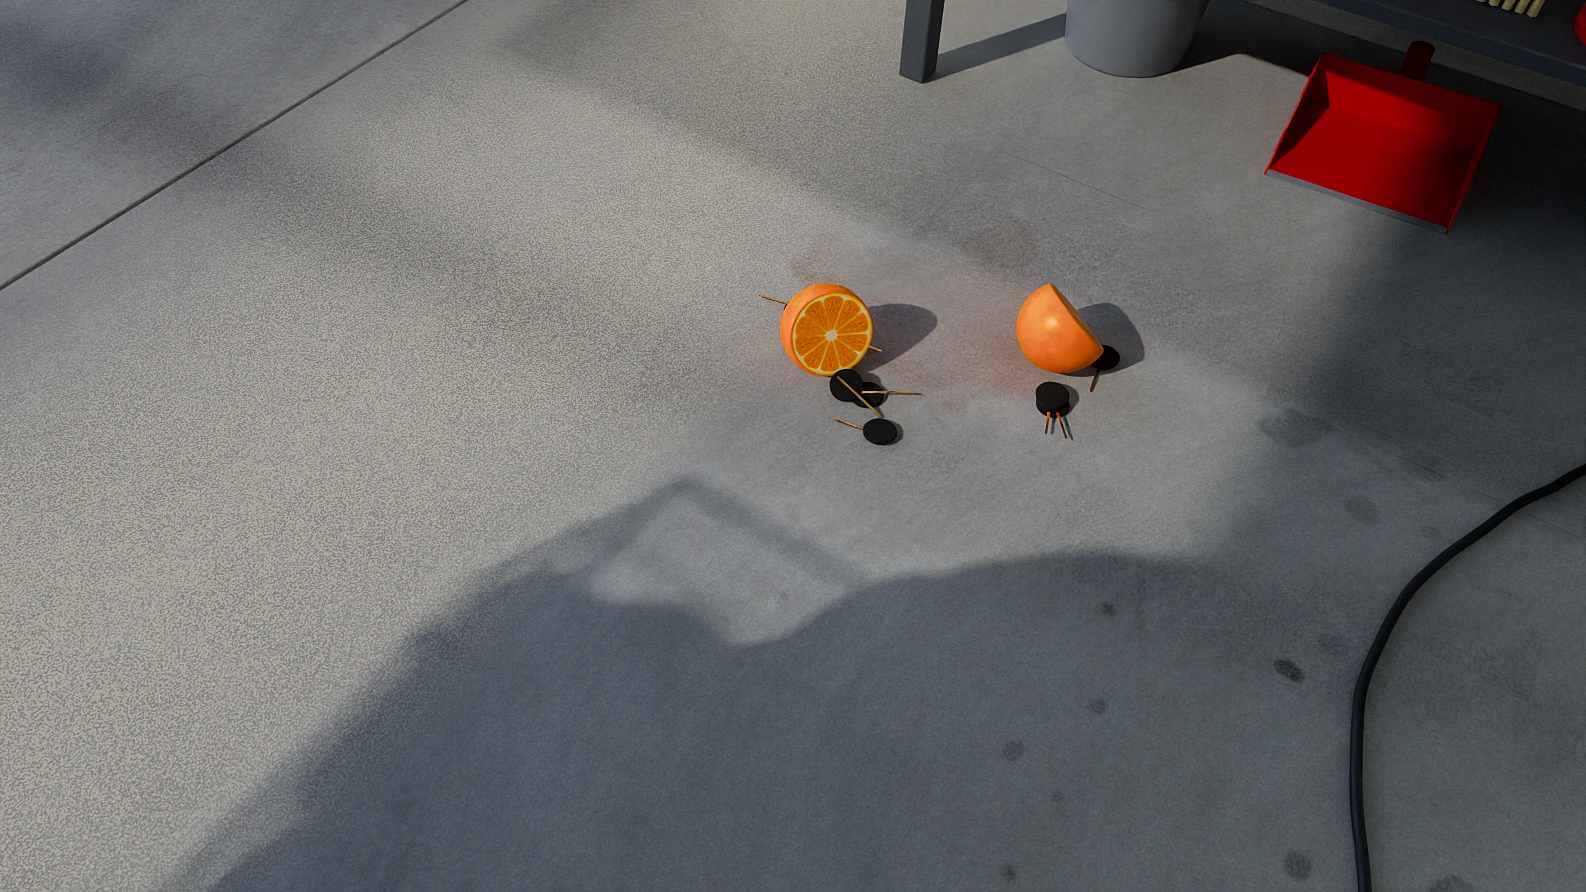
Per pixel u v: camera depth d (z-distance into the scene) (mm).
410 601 1096
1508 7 1212
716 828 964
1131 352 1312
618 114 1580
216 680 1042
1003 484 1192
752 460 1208
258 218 1436
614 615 1090
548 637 1074
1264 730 1025
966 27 1726
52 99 1585
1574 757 1013
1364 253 1422
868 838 960
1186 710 1036
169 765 992
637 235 1426
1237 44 1707
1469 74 1671
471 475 1191
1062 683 1051
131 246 1401
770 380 1278
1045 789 988
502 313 1337
